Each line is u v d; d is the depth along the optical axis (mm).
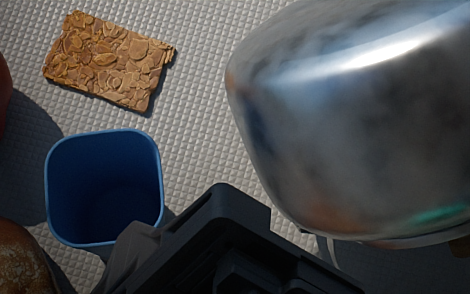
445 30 550
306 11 636
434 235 604
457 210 567
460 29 550
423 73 546
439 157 554
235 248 344
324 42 574
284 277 351
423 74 546
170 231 375
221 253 348
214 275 353
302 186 587
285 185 598
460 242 663
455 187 560
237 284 339
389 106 549
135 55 752
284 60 581
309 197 588
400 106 549
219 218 339
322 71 559
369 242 630
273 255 352
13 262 658
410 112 549
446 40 548
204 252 347
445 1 567
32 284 661
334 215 583
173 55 757
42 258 676
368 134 555
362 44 558
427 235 605
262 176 621
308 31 596
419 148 553
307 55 573
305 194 589
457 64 548
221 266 343
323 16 610
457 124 552
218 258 349
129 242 438
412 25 556
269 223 353
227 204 345
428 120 550
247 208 351
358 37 564
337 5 620
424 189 560
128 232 447
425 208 564
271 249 347
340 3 621
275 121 580
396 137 553
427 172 557
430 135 552
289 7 671
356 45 559
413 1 577
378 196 566
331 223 589
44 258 678
